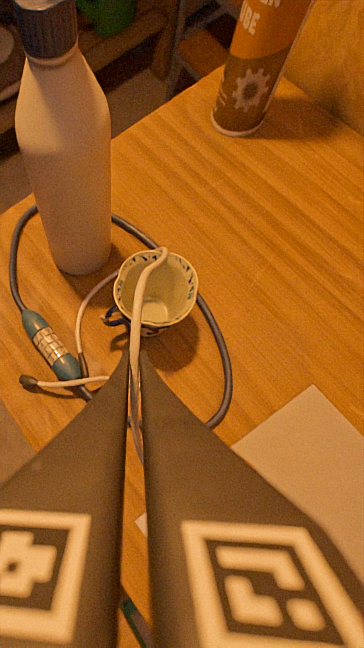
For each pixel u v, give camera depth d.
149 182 0.362
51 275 0.346
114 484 0.059
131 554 0.278
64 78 0.179
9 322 0.338
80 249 0.298
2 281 0.350
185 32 1.557
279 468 0.282
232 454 0.065
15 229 0.354
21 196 1.426
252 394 0.300
